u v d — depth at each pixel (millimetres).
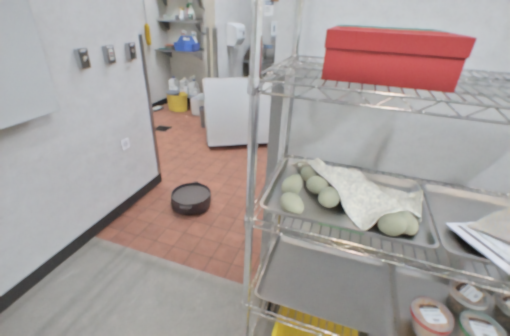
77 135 1804
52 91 1413
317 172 940
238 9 3734
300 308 981
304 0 906
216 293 1719
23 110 1303
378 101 1003
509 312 913
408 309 994
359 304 1004
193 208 2304
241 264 1922
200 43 4618
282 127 1166
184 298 1681
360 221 794
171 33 4704
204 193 2467
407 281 1099
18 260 1597
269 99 3388
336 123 1086
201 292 1721
